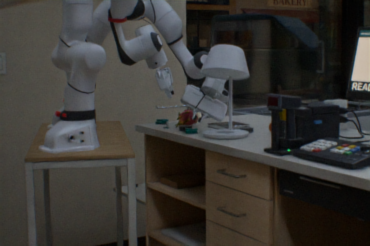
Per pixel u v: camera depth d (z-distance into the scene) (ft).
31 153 7.015
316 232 7.382
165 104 12.536
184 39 12.671
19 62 10.766
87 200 11.715
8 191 10.824
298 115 7.388
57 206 11.376
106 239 12.005
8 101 10.707
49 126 9.066
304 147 6.698
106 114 11.808
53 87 11.162
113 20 7.931
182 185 9.138
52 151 7.036
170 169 9.767
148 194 9.574
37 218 11.169
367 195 5.754
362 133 8.249
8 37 10.617
